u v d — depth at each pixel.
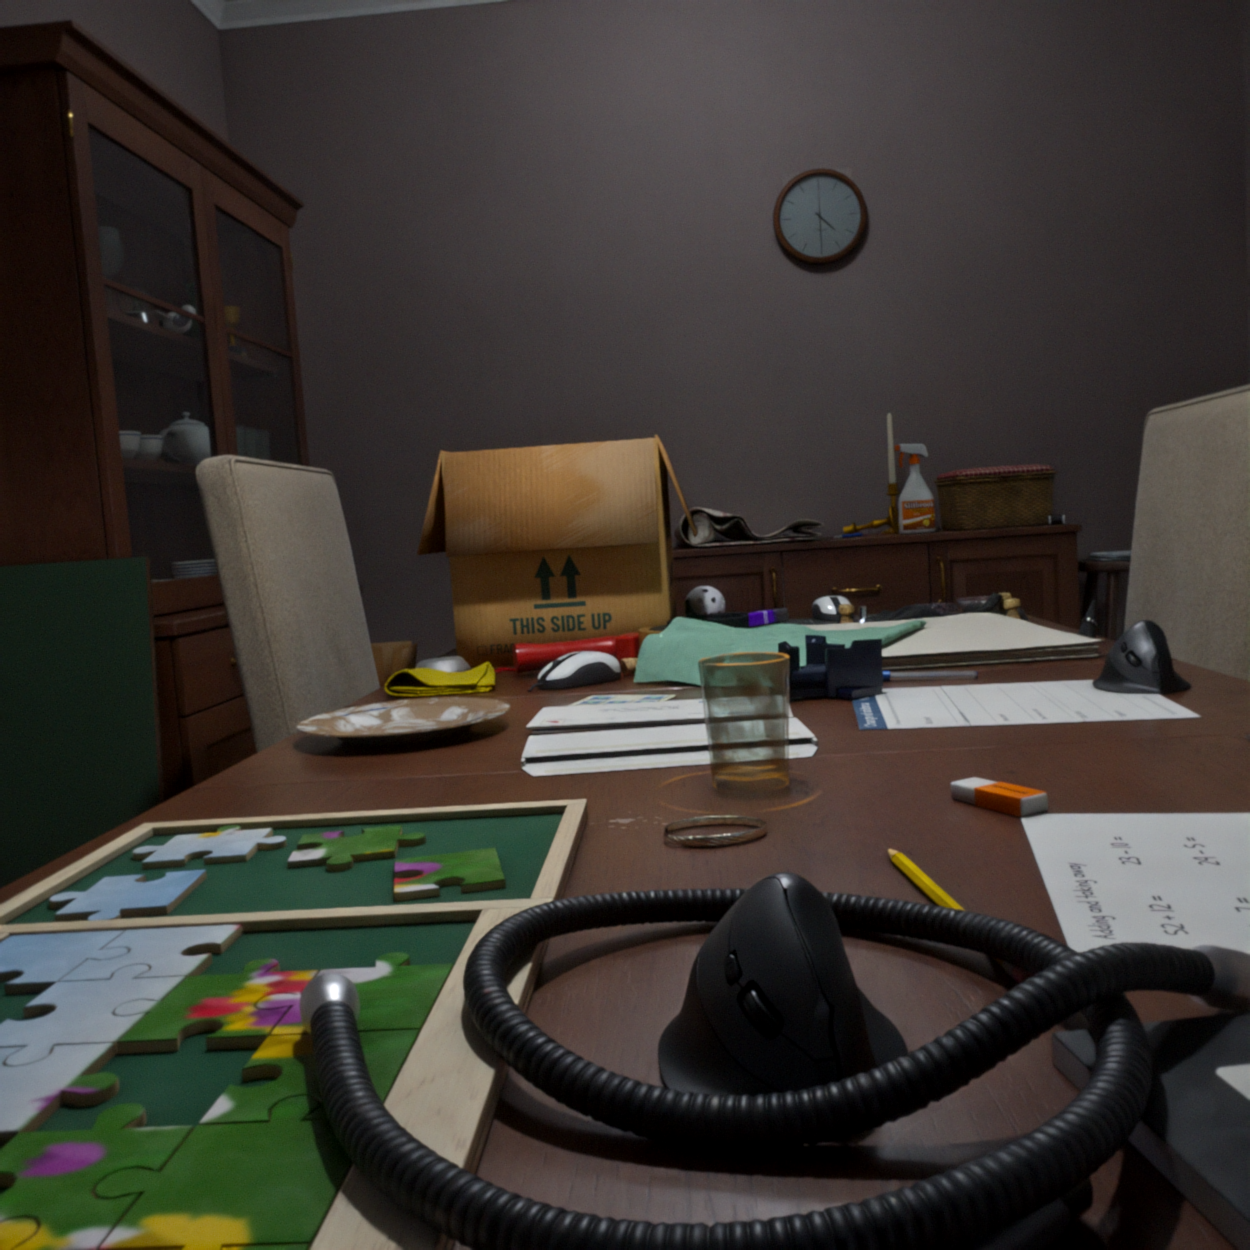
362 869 0.640
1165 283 3.647
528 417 3.816
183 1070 0.406
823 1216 0.262
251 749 2.520
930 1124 0.349
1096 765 0.792
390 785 0.880
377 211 3.789
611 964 0.493
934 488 3.750
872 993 0.446
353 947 0.518
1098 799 0.704
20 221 2.173
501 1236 0.273
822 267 3.712
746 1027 0.368
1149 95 3.600
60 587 2.164
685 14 3.670
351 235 3.801
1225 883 0.539
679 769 0.868
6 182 2.168
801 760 0.871
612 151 3.723
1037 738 0.896
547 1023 0.439
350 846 0.672
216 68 3.739
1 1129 0.363
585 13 3.690
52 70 2.143
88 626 2.160
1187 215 3.624
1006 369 3.702
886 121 3.659
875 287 3.706
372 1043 0.407
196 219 2.674
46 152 2.158
